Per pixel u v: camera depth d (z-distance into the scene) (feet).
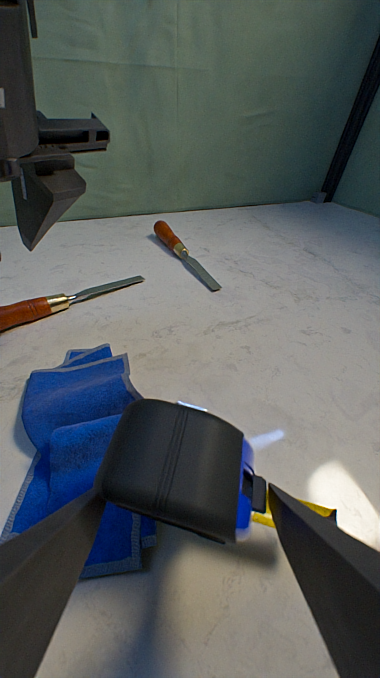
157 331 0.920
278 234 1.716
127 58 1.408
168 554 0.452
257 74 1.648
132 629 0.385
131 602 0.407
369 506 0.514
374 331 0.943
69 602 0.406
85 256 1.395
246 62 1.583
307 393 0.724
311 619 0.396
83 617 0.394
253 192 2.204
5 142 0.368
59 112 1.459
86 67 1.369
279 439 0.618
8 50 0.298
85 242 1.547
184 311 1.018
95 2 1.238
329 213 2.125
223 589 0.420
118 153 1.684
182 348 0.855
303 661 0.366
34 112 0.387
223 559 0.448
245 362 0.811
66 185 0.515
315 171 2.253
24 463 0.565
